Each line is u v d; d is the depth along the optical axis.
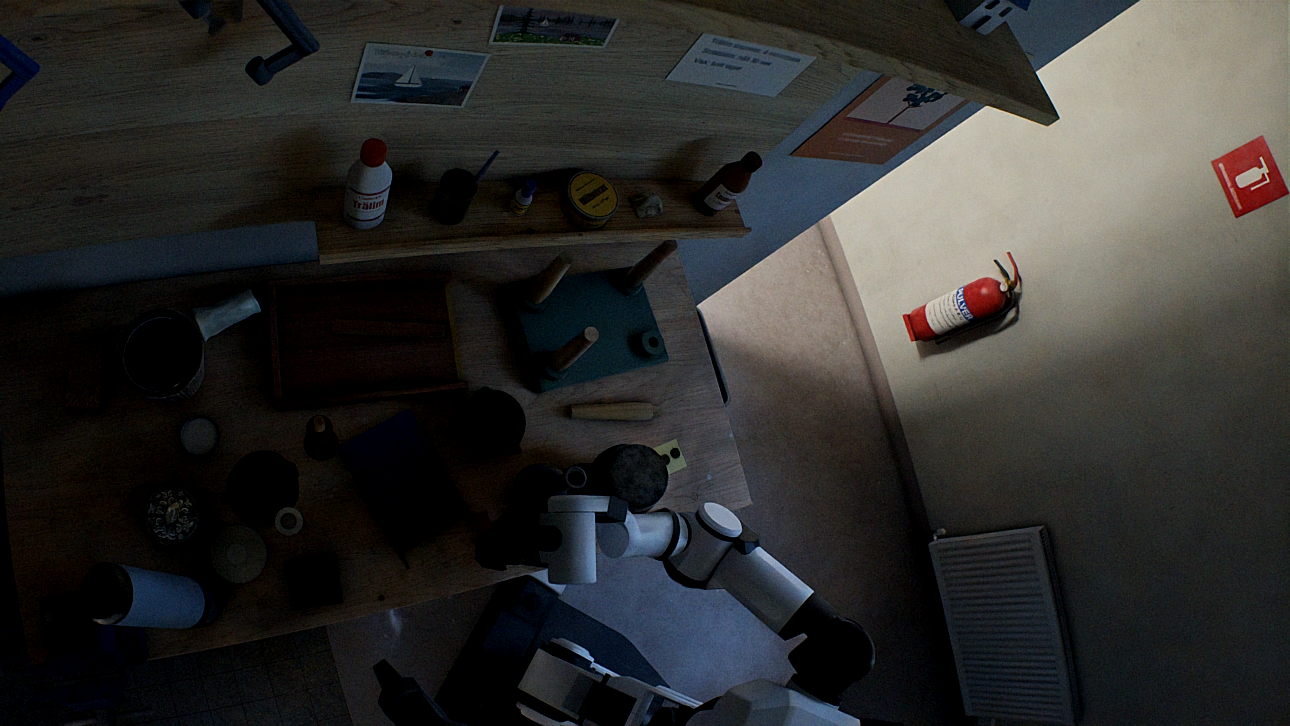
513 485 1.064
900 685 2.463
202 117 0.607
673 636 2.090
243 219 0.839
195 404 0.913
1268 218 1.307
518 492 1.043
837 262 2.985
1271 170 1.267
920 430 2.680
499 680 1.626
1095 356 1.921
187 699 1.388
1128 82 1.625
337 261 0.829
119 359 0.778
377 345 1.076
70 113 0.505
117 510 0.808
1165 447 1.709
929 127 1.172
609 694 1.234
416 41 0.620
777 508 2.437
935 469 2.626
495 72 0.713
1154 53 1.516
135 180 0.657
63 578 0.736
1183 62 1.438
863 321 2.897
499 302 1.213
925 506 2.693
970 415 2.437
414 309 1.125
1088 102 1.773
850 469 2.670
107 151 0.587
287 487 0.862
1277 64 1.167
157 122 0.582
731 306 2.631
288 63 0.527
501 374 1.173
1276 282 1.316
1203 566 1.583
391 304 1.108
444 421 1.099
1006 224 2.168
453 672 1.650
